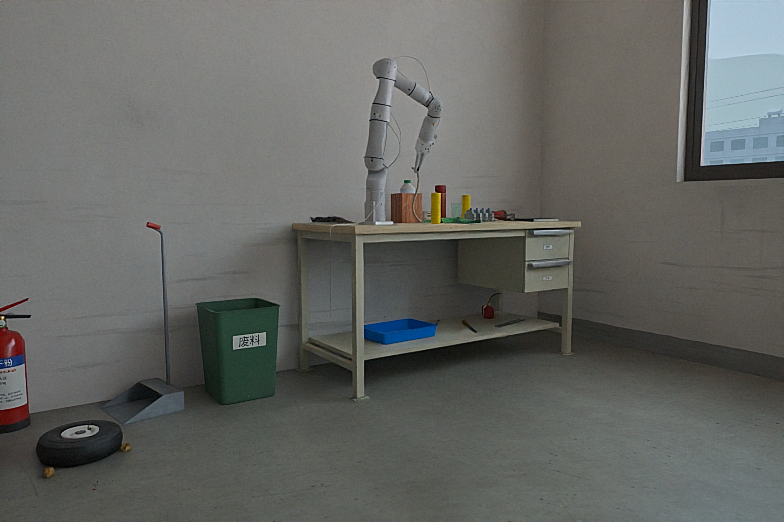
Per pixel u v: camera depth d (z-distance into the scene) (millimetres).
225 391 2560
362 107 3272
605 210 3697
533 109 4030
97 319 2597
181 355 2816
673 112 3296
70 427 2103
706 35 3205
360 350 2629
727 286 3105
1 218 2371
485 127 3796
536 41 3997
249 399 2627
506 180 3938
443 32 3548
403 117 3431
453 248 3722
